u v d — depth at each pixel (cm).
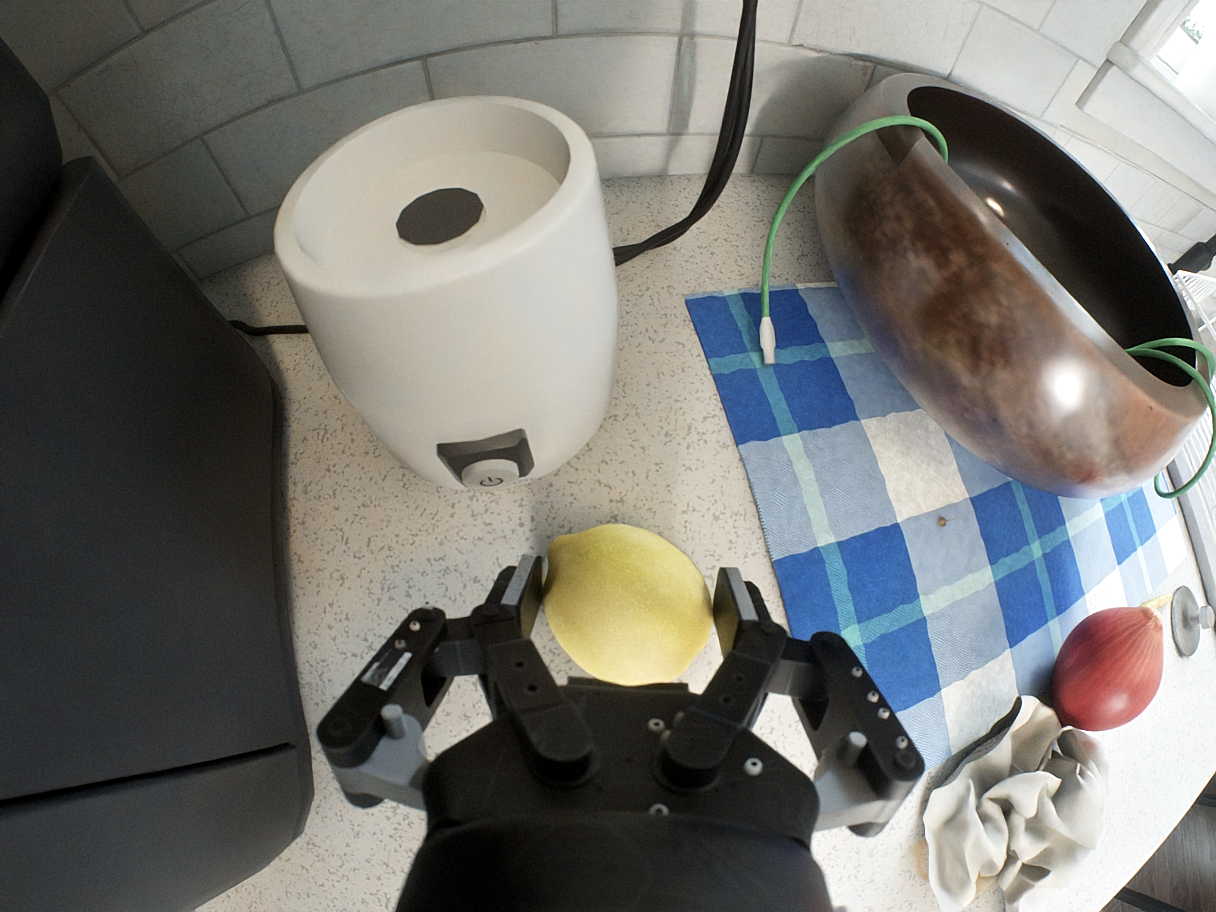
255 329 25.8
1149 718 16.3
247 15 13.5
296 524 21.7
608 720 9.7
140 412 11.3
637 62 23.3
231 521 16.0
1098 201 19.0
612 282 16.5
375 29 17.5
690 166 31.9
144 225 12.6
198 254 26.5
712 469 23.5
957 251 14.2
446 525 22.0
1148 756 15.1
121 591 9.0
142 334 11.6
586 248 13.3
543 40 20.9
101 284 9.3
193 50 13.6
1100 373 11.5
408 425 15.5
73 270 8.0
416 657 11.1
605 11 19.7
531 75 23.0
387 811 16.5
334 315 11.4
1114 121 23.0
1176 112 19.5
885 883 14.8
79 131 13.3
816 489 22.7
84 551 7.9
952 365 16.1
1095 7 13.7
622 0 19.1
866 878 15.1
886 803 7.4
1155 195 31.9
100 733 6.4
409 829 16.3
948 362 16.2
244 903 13.0
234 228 26.1
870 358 26.2
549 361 15.0
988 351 14.5
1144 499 22.9
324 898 14.1
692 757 7.8
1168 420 10.7
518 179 15.5
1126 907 54.9
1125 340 20.3
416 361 12.7
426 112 14.3
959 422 17.6
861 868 15.4
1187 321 13.5
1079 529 21.8
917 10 18.4
